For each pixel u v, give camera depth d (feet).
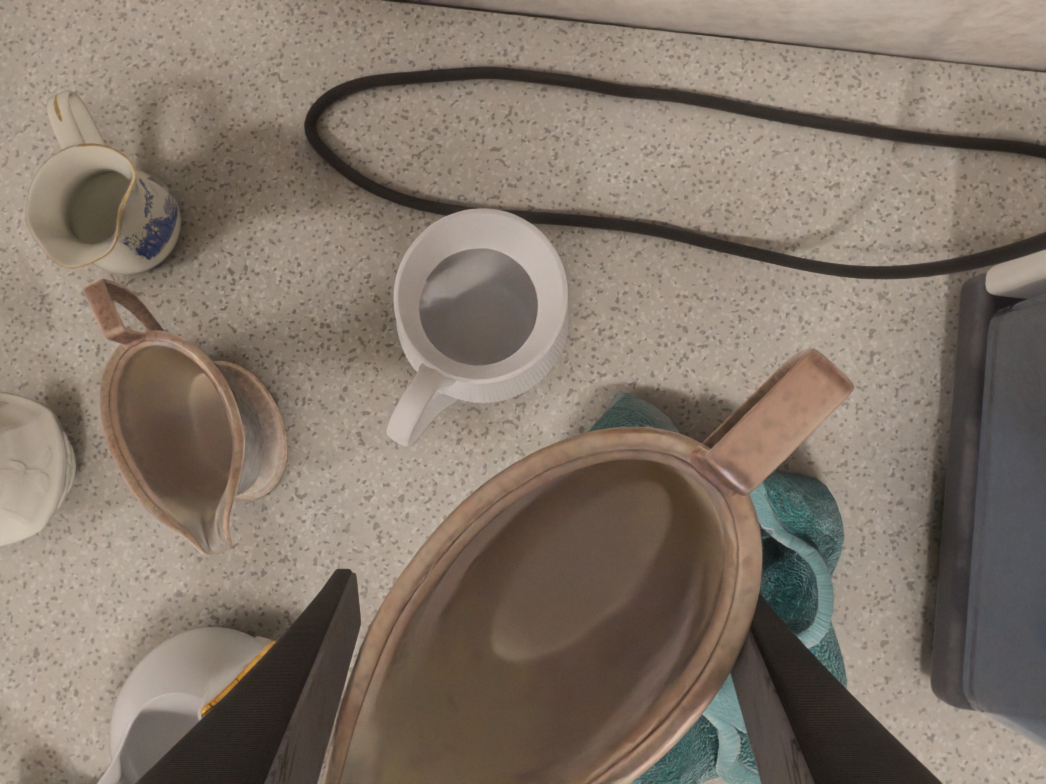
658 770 1.294
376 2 1.615
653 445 0.542
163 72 1.610
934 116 1.562
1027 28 1.449
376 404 1.531
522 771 0.577
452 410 1.526
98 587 1.508
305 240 1.567
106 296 1.236
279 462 1.508
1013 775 1.434
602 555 0.748
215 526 1.226
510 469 0.553
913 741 1.444
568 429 1.517
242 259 1.567
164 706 1.455
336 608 0.558
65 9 1.630
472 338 1.515
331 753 0.526
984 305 1.408
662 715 0.535
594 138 1.574
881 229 1.541
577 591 0.749
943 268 1.241
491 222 1.291
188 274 1.566
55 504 1.403
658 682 0.596
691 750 1.303
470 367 1.303
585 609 0.747
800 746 0.434
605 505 0.750
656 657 0.650
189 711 1.453
